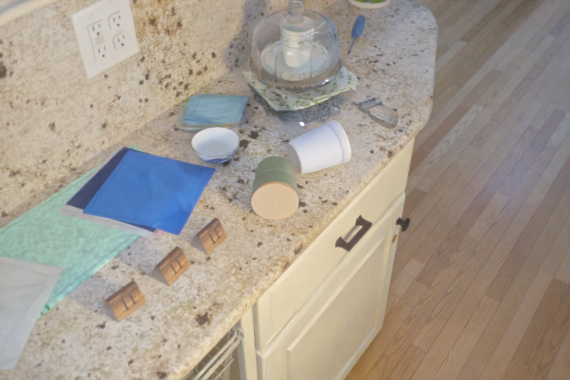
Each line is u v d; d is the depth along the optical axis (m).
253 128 1.212
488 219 2.306
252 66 1.261
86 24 1.000
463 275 2.097
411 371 1.816
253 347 1.067
